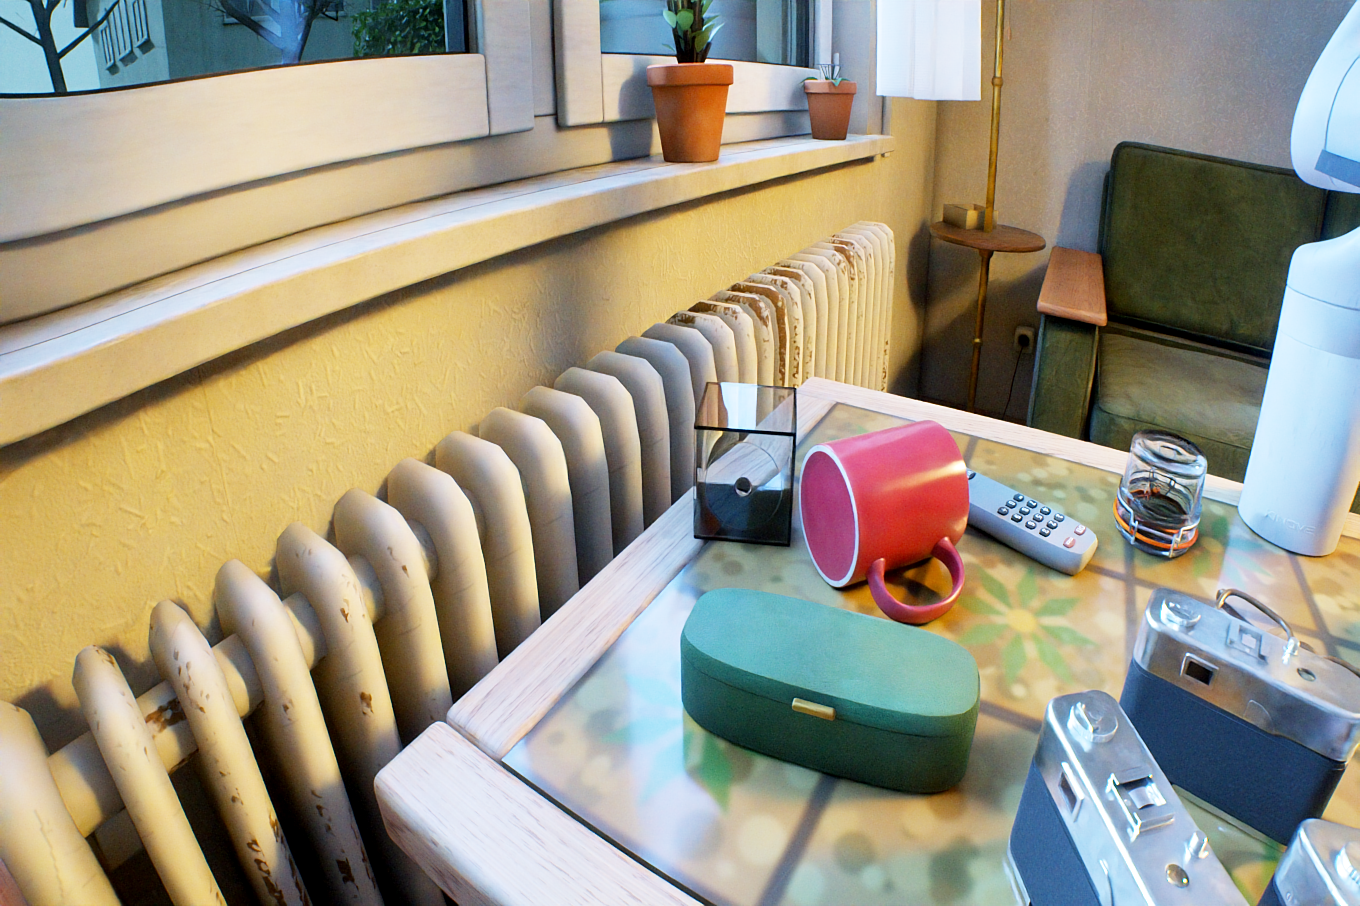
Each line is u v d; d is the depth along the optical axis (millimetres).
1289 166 1564
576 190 656
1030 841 261
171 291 393
